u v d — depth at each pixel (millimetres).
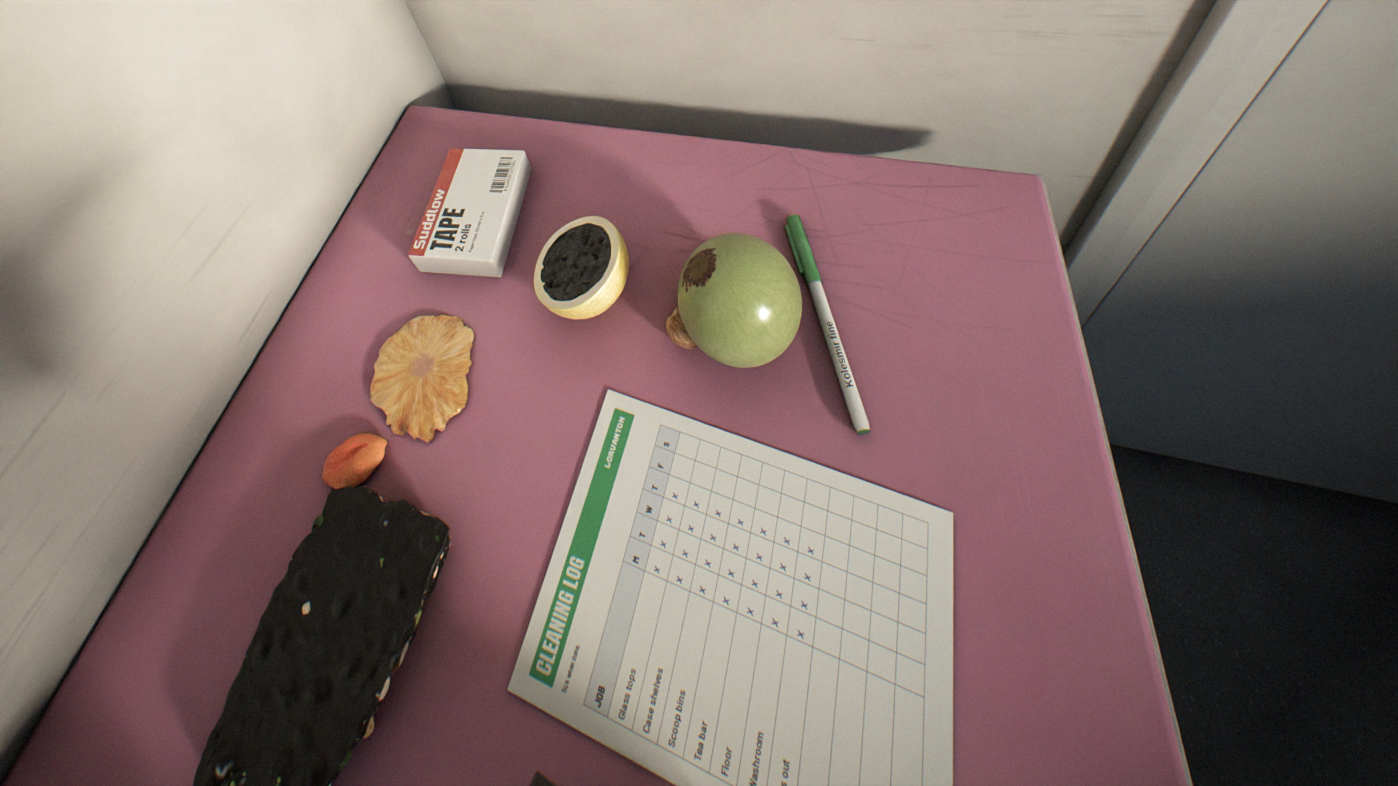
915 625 336
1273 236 586
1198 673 791
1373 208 536
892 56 548
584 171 574
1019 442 388
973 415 401
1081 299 698
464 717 337
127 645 379
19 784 343
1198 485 917
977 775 299
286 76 511
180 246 432
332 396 465
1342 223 555
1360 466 826
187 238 436
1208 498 906
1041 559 349
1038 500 367
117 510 400
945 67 542
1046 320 434
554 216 545
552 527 390
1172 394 818
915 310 450
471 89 733
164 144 417
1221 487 912
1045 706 311
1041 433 389
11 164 337
